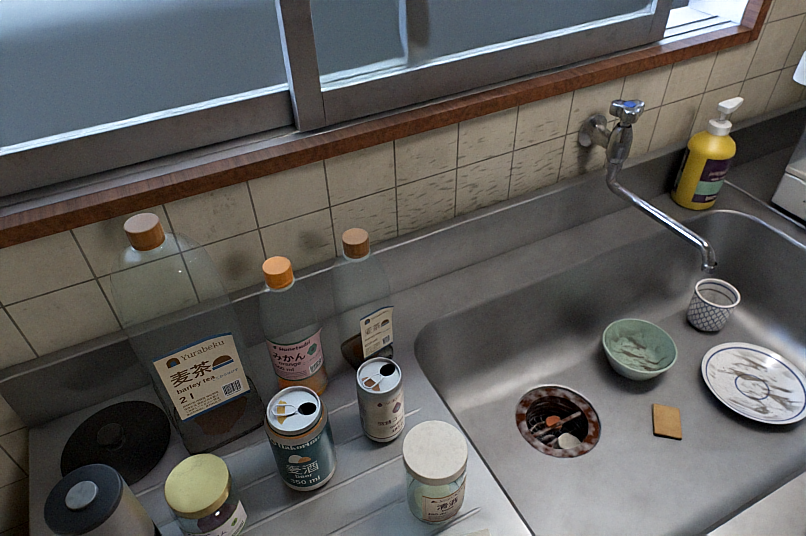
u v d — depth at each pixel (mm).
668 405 936
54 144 623
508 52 789
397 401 655
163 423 732
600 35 846
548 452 887
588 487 836
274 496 659
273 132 729
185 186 655
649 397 948
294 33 641
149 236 527
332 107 717
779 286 1008
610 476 848
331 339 835
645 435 896
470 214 897
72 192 640
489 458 875
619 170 891
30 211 614
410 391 762
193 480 576
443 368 924
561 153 922
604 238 987
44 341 701
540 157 906
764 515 625
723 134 956
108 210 631
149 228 525
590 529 791
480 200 902
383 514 639
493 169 874
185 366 600
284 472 633
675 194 1049
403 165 791
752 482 830
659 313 1083
